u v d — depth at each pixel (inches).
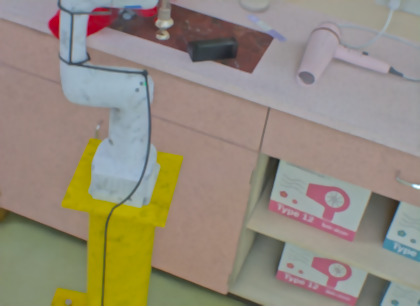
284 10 79.42
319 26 72.36
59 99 78.22
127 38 71.56
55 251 93.41
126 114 56.07
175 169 64.14
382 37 77.75
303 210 79.98
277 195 80.22
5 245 93.13
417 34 77.56
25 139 84.02
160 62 69.56
